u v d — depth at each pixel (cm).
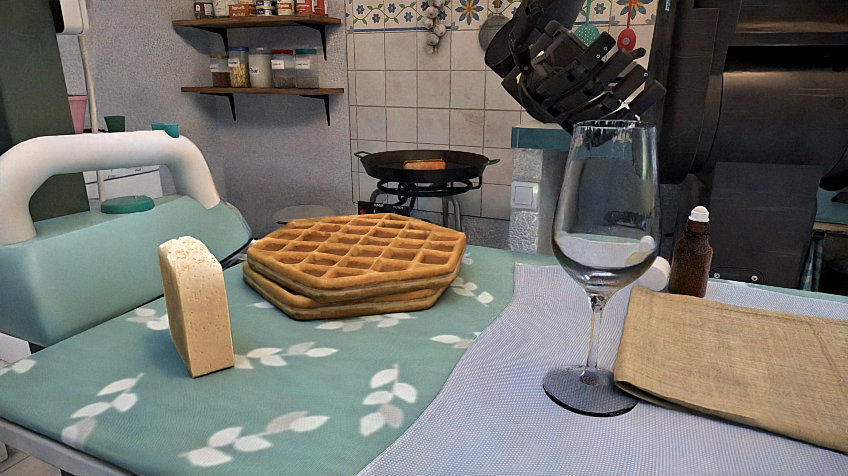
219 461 25.6
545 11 68.7
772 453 26.0
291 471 25.0
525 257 53.7
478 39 215.1
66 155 41.0
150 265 45.3
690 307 41.4
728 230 56.6
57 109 52.8
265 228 293.3
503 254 54.5
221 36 269.7
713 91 51.5
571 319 40.2
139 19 237.6
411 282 40.7
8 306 37.5
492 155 227.6
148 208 47.4
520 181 163.4
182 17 257.8
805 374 32.1
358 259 43.1
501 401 30.2
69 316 38.7
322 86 253.7
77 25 52.4
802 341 36.0
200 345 32.1
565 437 27.2
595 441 26.9
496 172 228.9
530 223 167.3
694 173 57.8
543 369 33.4
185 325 31.2
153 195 189.3
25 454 157.9
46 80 51.6
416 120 237.5
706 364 33.2
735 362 33.4
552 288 45.6
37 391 31.2
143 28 239.8
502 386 31.6
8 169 37.8
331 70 249.4
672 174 55.6
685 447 26.5
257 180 286.3
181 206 50.9
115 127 180.7
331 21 232.2
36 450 29.6
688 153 52.9
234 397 30.6
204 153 280.4
